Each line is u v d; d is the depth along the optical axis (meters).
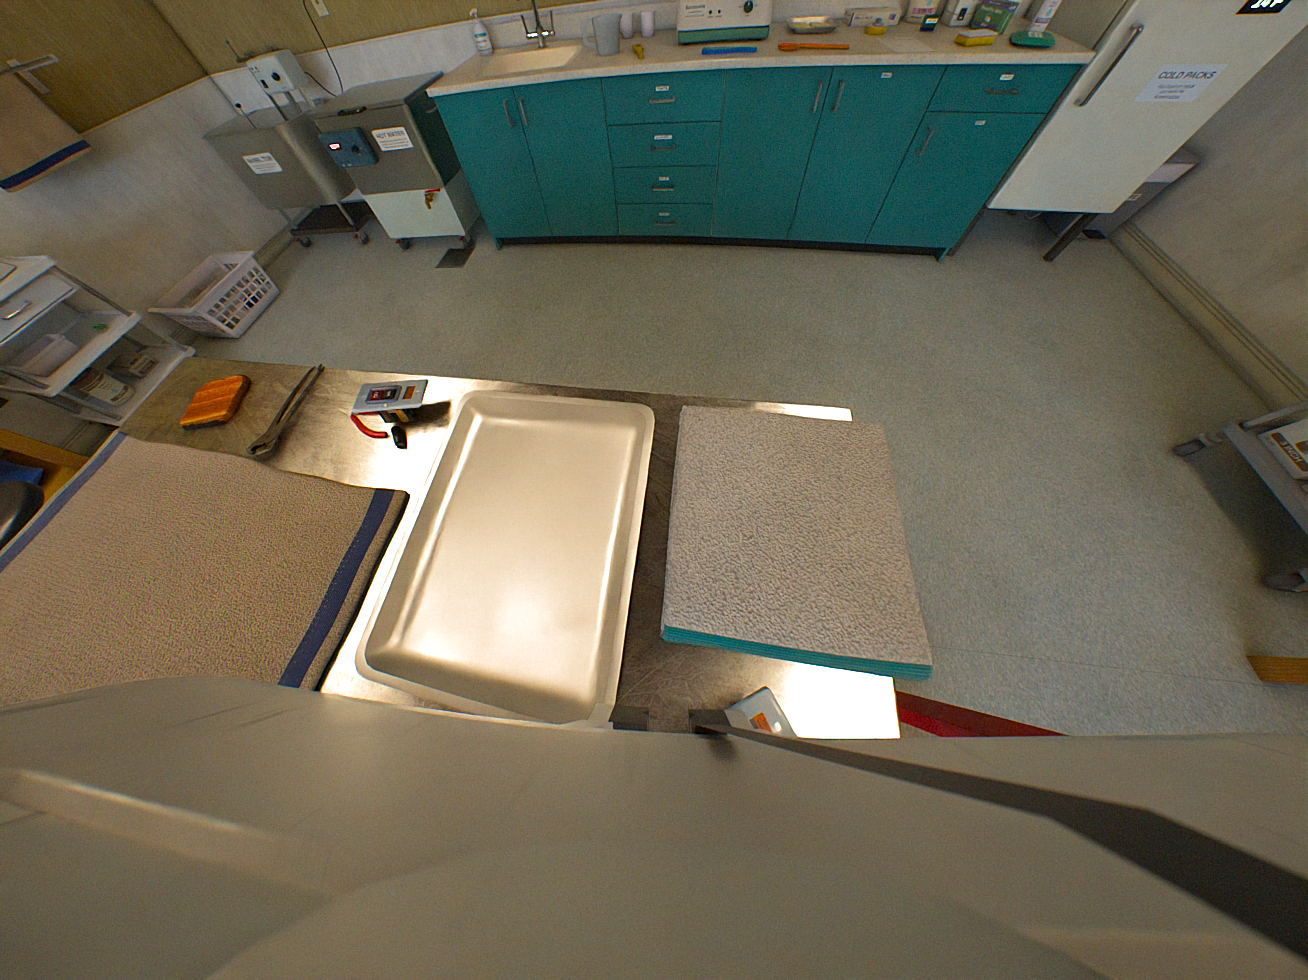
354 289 2.245
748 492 0.337
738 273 1.912
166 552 0.461
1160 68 1.071
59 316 1.620
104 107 1.688
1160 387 1.296
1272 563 0.942
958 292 1.689
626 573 0.375
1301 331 1.136
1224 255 1.345
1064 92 1.196
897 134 1.381
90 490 0.536
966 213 1.573
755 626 0.277
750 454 0.358
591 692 0.337
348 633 0.391
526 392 0.555
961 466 1.234
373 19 1.775
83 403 1.434
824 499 0.325
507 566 0.416
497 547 0.429
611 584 0.390
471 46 1.827
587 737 0.051
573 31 1.695
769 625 0.276
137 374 1.699
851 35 1.332
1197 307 1.422
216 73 2.073
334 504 0.475
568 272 2.062
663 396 0.525
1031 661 0.910
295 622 0.396
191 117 2.035
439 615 0.392
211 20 1.844
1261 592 0.909
